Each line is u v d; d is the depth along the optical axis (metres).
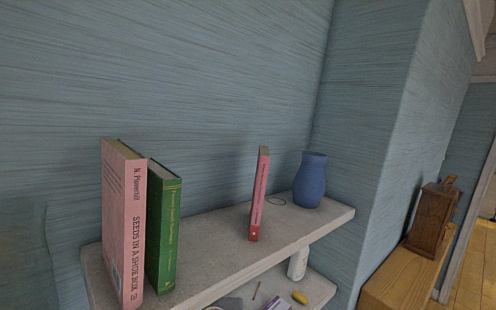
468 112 2.319
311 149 0.959
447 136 1.602
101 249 0.462
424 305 0.882
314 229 0.643
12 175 0.378
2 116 0.356
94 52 0.410
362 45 0.789
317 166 0.750
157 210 0.351
